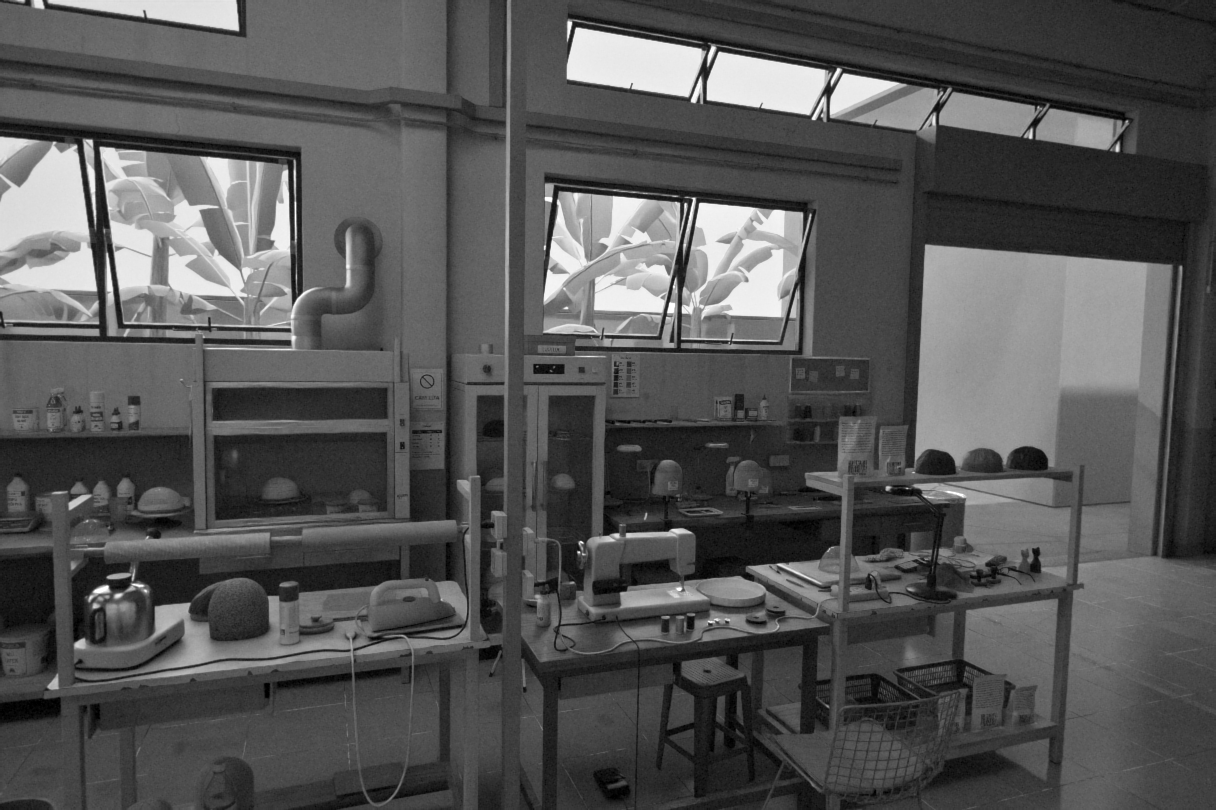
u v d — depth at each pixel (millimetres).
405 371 4009
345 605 2646
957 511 6038
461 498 4316
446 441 4695
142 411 4120
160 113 4044
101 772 3149
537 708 3783
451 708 3766
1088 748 3490
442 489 4589
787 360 5491
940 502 5189
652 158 5018
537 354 4448
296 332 4098
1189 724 3739
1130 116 6567
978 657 4530
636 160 4981
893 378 5827
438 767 2903
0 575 3955
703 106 5115
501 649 4113
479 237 4670
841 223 5560
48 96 3871
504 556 2402
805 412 5504
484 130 4631
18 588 3987
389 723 3604
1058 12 6115
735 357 5343
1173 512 7042
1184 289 6739
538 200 4778
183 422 4192
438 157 4435
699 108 5106
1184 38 6625
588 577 2868
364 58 4368
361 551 3906
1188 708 3912
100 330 4128
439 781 2684
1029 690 3320
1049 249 6172
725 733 3307
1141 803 3063
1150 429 6974
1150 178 6329
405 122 4358
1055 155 5952
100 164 3951
